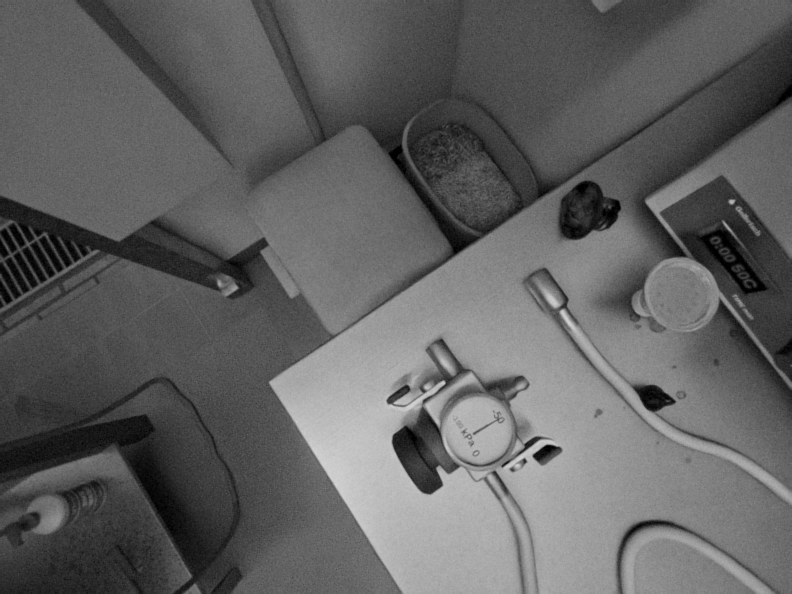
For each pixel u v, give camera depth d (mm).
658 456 297
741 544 290
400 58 844
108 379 1185
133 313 1209
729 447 292
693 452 297
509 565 287
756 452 298
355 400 300
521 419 299
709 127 328
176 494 1147
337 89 812
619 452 297
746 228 245
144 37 515
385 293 763
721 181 241
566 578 286
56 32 336
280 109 766
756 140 210
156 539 987
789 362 251
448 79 1023
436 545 288
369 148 797
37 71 352
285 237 771
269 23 544
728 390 303
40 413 1172
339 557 1129
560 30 637
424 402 262
